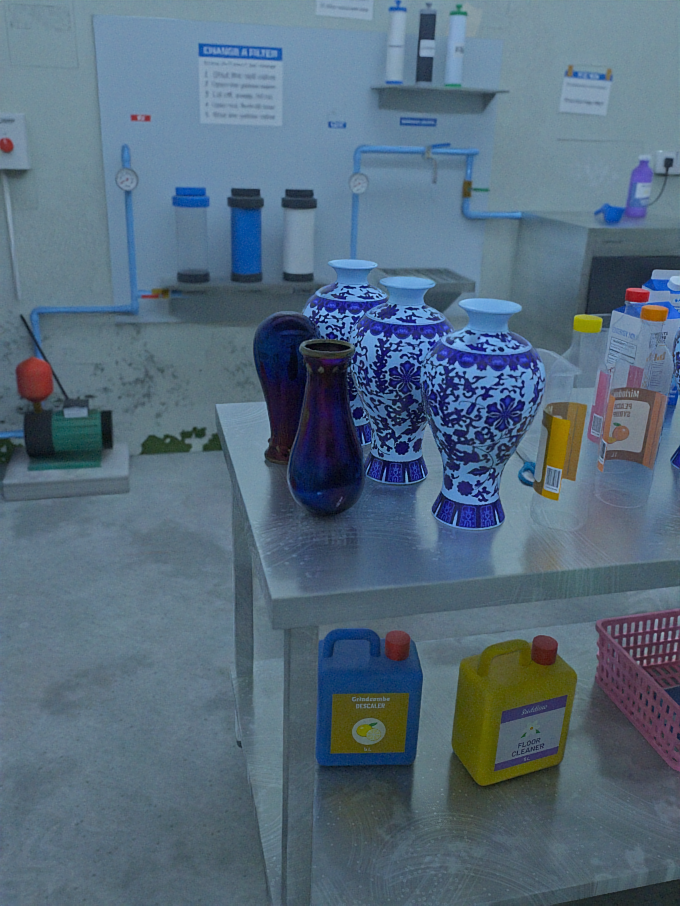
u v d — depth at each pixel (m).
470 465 1.075
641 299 1.217
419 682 1.434
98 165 2.915
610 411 1.161
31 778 1.716
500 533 1.101
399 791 1.455
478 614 2.349
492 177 3.267
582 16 3.110
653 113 3.322
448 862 1.318
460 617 2.332
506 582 1.003
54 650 2.126
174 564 2.554
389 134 3.098
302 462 1.076
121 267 3.055
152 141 2.915
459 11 2.889
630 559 1.046
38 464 2.993
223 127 2.952
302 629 0.989
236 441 1.382
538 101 3.194
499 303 1.067
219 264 3.135
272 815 1.395
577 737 1.600
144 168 2.943
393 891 1.265
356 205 3.073
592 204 3.411
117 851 1.553
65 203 2.937
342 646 1.491
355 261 1.337
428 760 1.528
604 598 2.453
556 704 1.447
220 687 2.010
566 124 3.255
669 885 1.524
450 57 2.953
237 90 2.916
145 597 2.373
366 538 1.075
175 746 1.817
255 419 1.486
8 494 2.911
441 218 3.270
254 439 1.393
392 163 3.142
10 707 1.917
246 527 1.148
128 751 1.798
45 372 2.895
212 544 2.681
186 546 2.663
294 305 3.266
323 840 1.350
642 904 1.485
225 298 3.190
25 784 1.700
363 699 1.438
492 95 3.047
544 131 3.245
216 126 2.946
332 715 1.447
